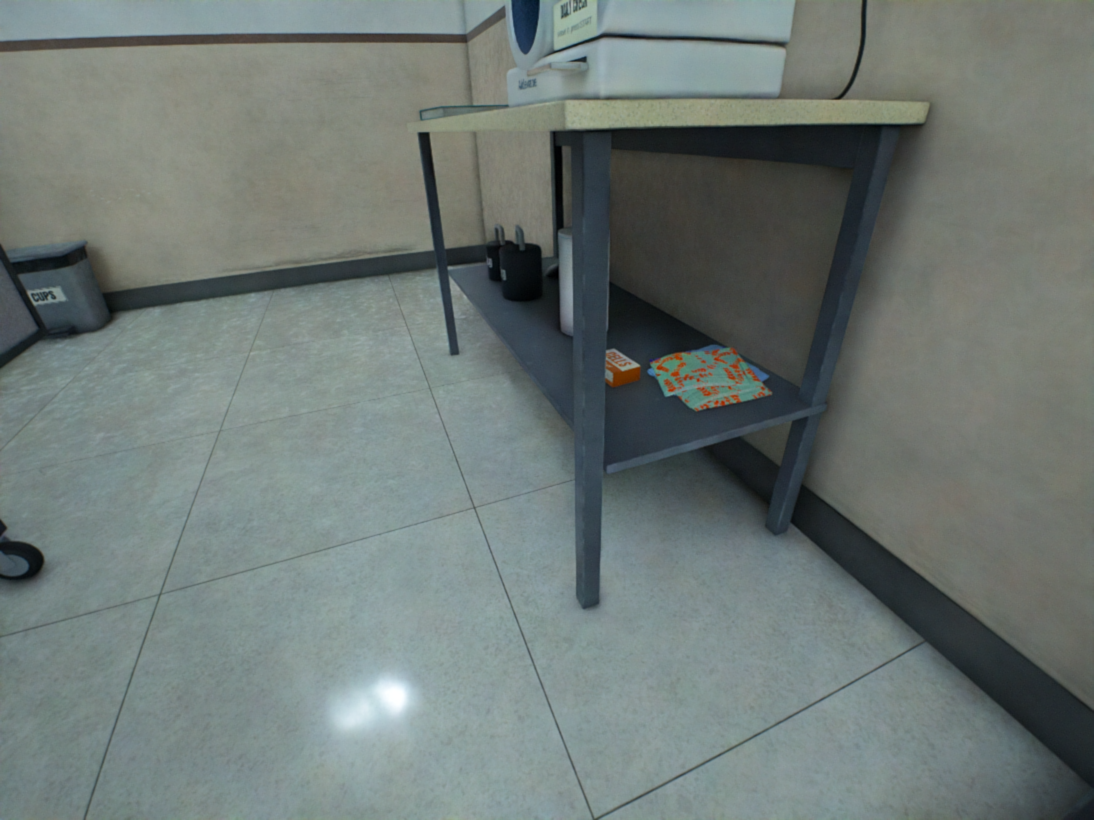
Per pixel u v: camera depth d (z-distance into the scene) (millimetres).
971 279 589
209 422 1391
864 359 754
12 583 888
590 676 720
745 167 896
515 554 932
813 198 776
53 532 1008
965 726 634
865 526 816
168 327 2111
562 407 821
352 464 1197
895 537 765
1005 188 535
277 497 1095
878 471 771
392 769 618
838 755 614
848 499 838
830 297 720
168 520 1036
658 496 1063
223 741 648
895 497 752
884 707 662
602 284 545
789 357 897
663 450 708
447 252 2818
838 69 687
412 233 2702
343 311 2209
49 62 1858
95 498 1105
